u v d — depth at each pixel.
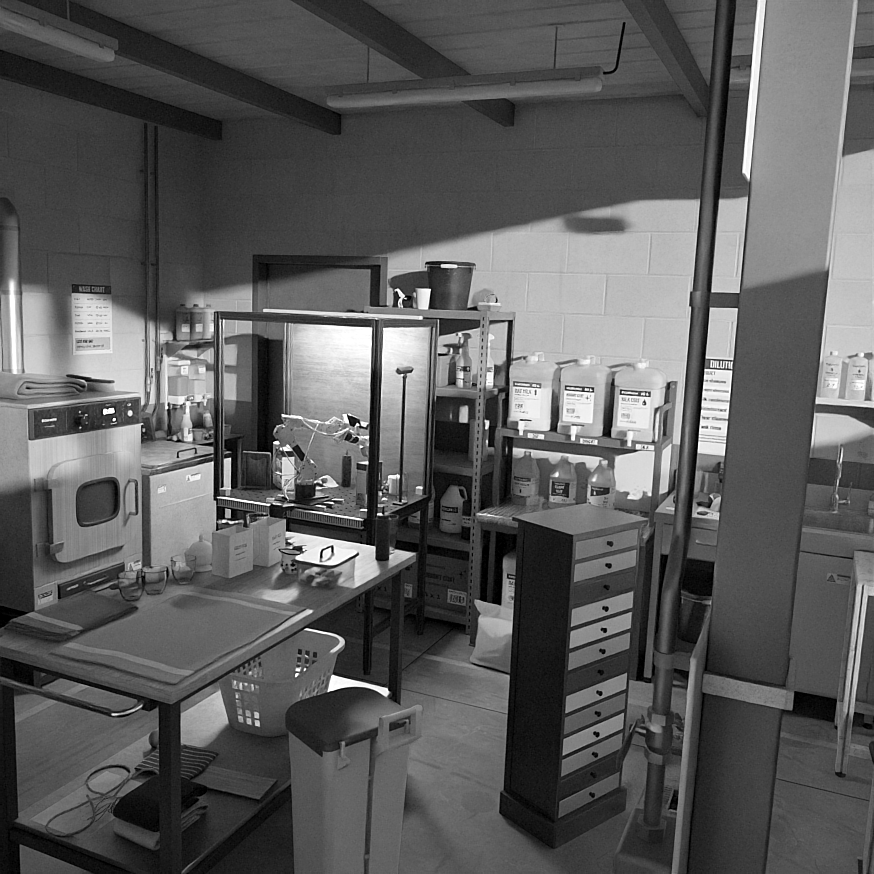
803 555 3.930
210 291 5.853
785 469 0.972
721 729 1.037
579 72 3.407
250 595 2.840
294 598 2.828
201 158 5.724
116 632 2.479
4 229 4.330
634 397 4.422
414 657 4.514
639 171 4.609
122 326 5.228
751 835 1.037
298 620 2.641
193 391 5.748
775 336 0.959
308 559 2.956
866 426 4.310
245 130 5.583
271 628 2.552
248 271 5.705
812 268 0.936
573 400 4.556
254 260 5.670
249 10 3.430
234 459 5.939
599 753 3.083
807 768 3.559
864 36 3.448
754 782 1.028
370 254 5.323
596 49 3.783
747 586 1.004
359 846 2.518
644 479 4.747
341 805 2.446
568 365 4.896
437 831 3.036
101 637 2.438
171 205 5.510
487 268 5.023
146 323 5.361
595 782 3.092
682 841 0.996
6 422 3.831
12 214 4.340
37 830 2.471
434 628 4.927
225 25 3.633
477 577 4.626
